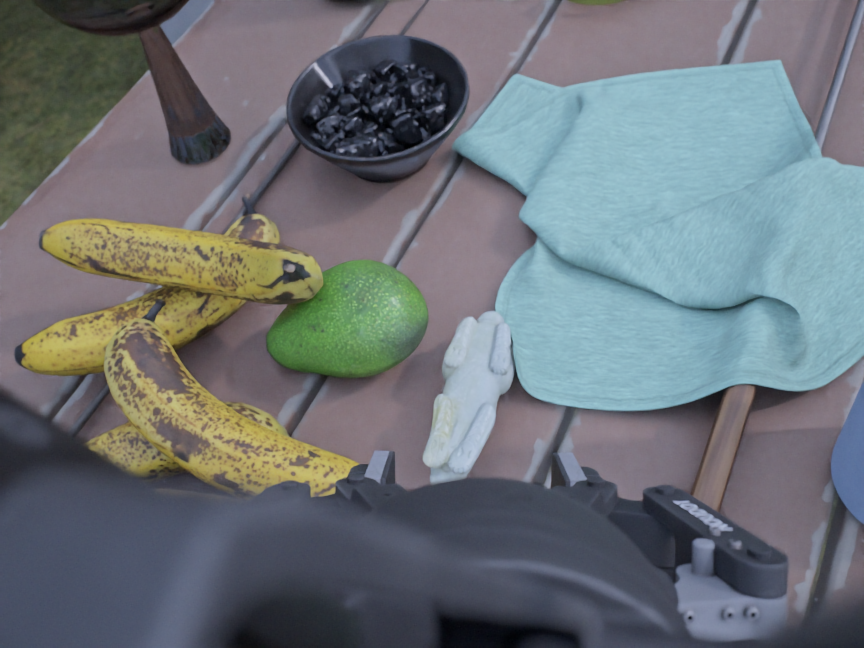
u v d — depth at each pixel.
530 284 0.513
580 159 0.547
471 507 0.138
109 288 0.565
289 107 0.563
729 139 0.568
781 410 0.458
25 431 0.078
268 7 0.725
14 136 1.835
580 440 0.462
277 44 0.694
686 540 0.208
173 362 0.443
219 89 0.670
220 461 0.411
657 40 0.640
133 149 0.641
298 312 0.465
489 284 0.528
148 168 0.627
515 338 0.497
